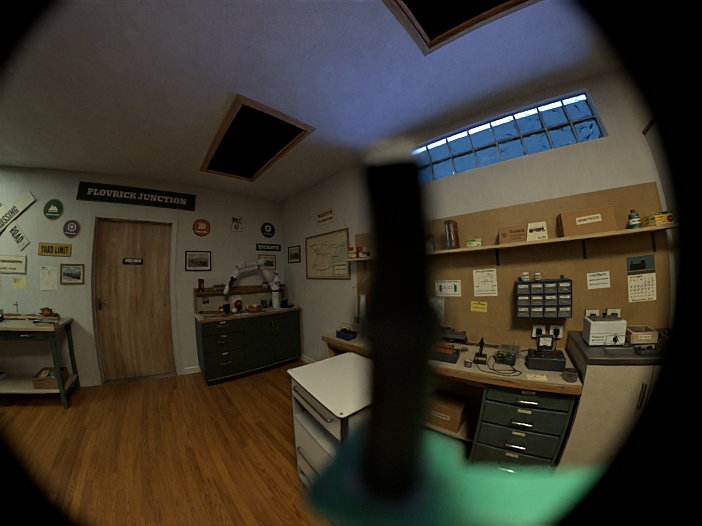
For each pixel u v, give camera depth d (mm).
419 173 62
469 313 1324
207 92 1126
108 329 1833
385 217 63
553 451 452
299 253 3077
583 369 494
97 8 366
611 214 538
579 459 342
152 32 611
